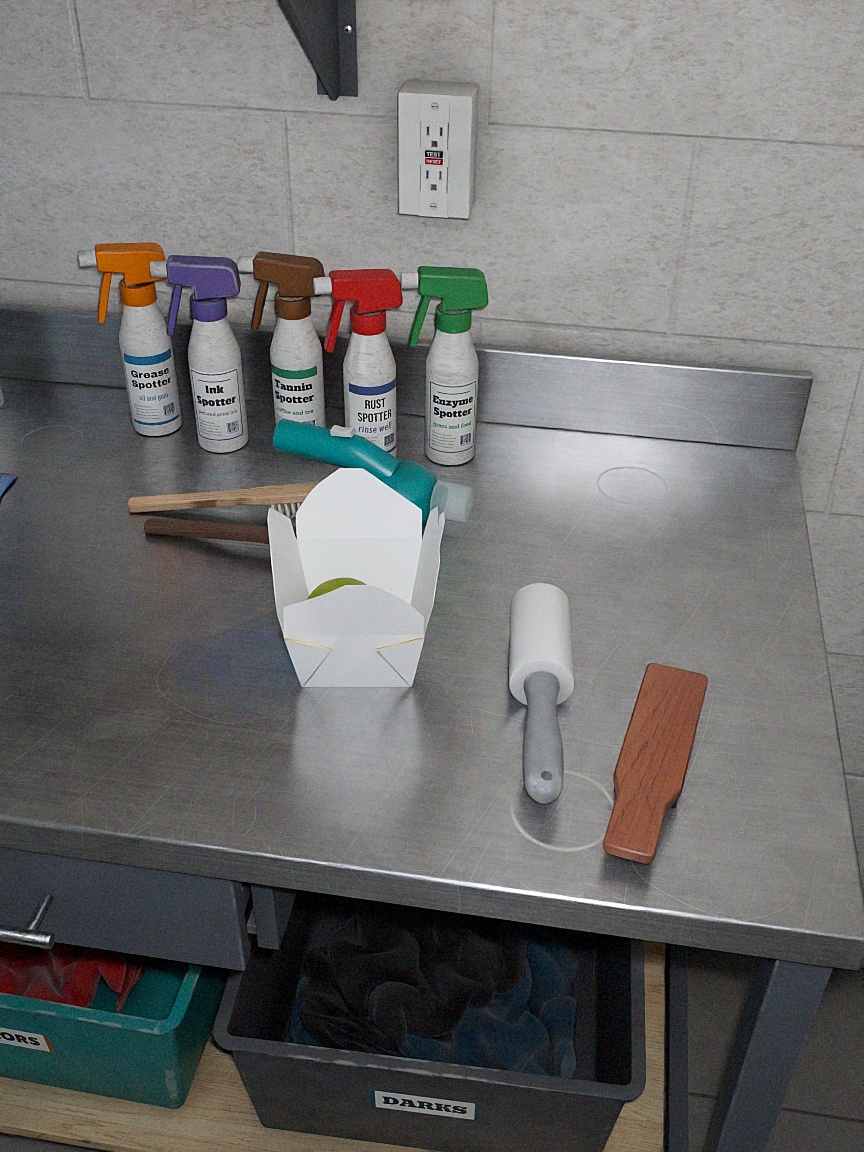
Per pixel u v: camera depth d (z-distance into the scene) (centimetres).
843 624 142.5
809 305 119.5
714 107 109.6
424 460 125.5
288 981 148.9
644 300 122.0
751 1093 94.7
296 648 93.4
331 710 95.1
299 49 112.6
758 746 92.5
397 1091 126.8
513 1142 131.6
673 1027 151.2
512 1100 124.7
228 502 115.8
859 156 110.1
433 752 91.5
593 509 118.5
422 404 131.9
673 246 118.1
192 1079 141.9
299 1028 139.2
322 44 105.5
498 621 104.3
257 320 120.0
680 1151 138.5
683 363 124.5
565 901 80.9
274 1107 133.6
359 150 117.5
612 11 106.1
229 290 116.5
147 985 152.7
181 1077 135.7
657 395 126.5
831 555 136.9
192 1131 137.8
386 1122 132.4
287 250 125.1
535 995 146.4
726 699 96.7
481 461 125.5
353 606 89.7
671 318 122.7
